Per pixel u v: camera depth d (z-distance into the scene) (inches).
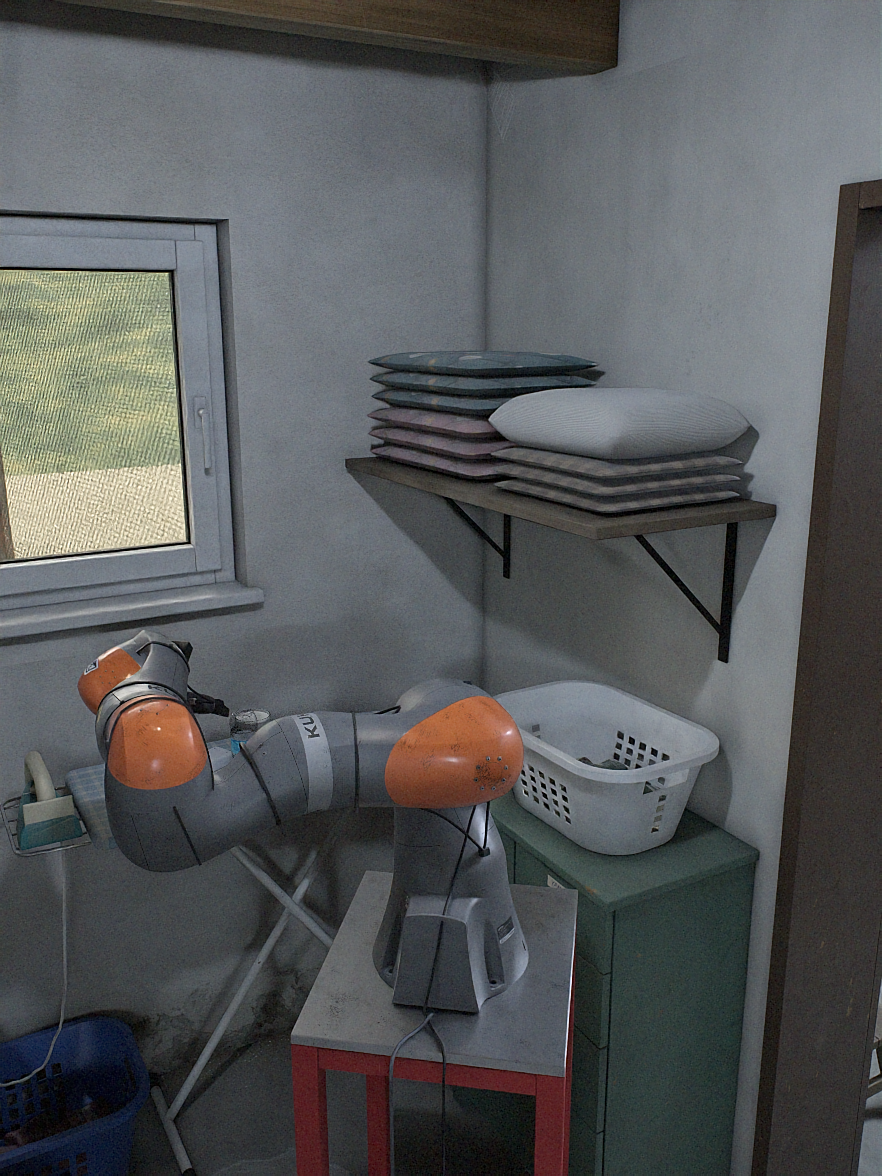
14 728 86.56
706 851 75.85
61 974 93.44
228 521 94.87
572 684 88.50
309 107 87.26
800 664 69.88
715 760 79.15
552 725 87.97
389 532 100.03
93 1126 81.54
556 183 87.53
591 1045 73.63
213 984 101.48
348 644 100.53
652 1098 76.65
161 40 80.49
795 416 68.19
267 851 101.17
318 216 89.71
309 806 53.54
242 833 52.49
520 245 93.29
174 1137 91.82
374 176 91.41
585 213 84.64
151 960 97.58
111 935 95.01
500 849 59.83
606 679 90.09
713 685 78.30
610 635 88.80
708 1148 81.45
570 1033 70.56
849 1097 82.65
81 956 94.01
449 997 56.90
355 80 88.69
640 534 65.06
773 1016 76.42
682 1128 79.24
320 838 103.86
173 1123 93.65
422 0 70.27
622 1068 74.23
